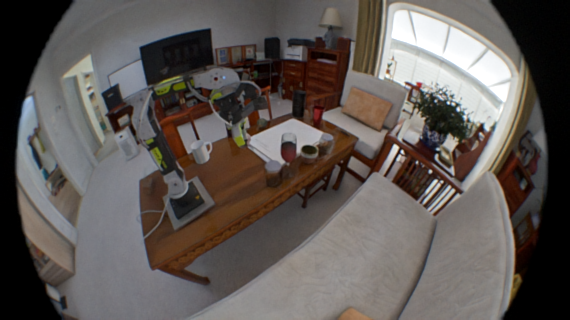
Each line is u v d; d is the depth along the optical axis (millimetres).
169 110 2154
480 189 286
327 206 1236
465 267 169
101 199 1067
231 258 912
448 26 811
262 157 803
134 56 1268
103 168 1484
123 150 1498
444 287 201
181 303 613
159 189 639
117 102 1272
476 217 248
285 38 2584
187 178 702
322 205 1244
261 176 725
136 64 1313
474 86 1669
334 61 1945
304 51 2092
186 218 522
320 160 813
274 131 974
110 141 2142
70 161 774
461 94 2257
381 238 595
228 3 1672
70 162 772
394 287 415
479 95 1601
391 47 3605
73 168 841
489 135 712
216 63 2393
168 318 498
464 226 305
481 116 1814
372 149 1152
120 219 962
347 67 1877
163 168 417
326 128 1069
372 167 1211
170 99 2132
